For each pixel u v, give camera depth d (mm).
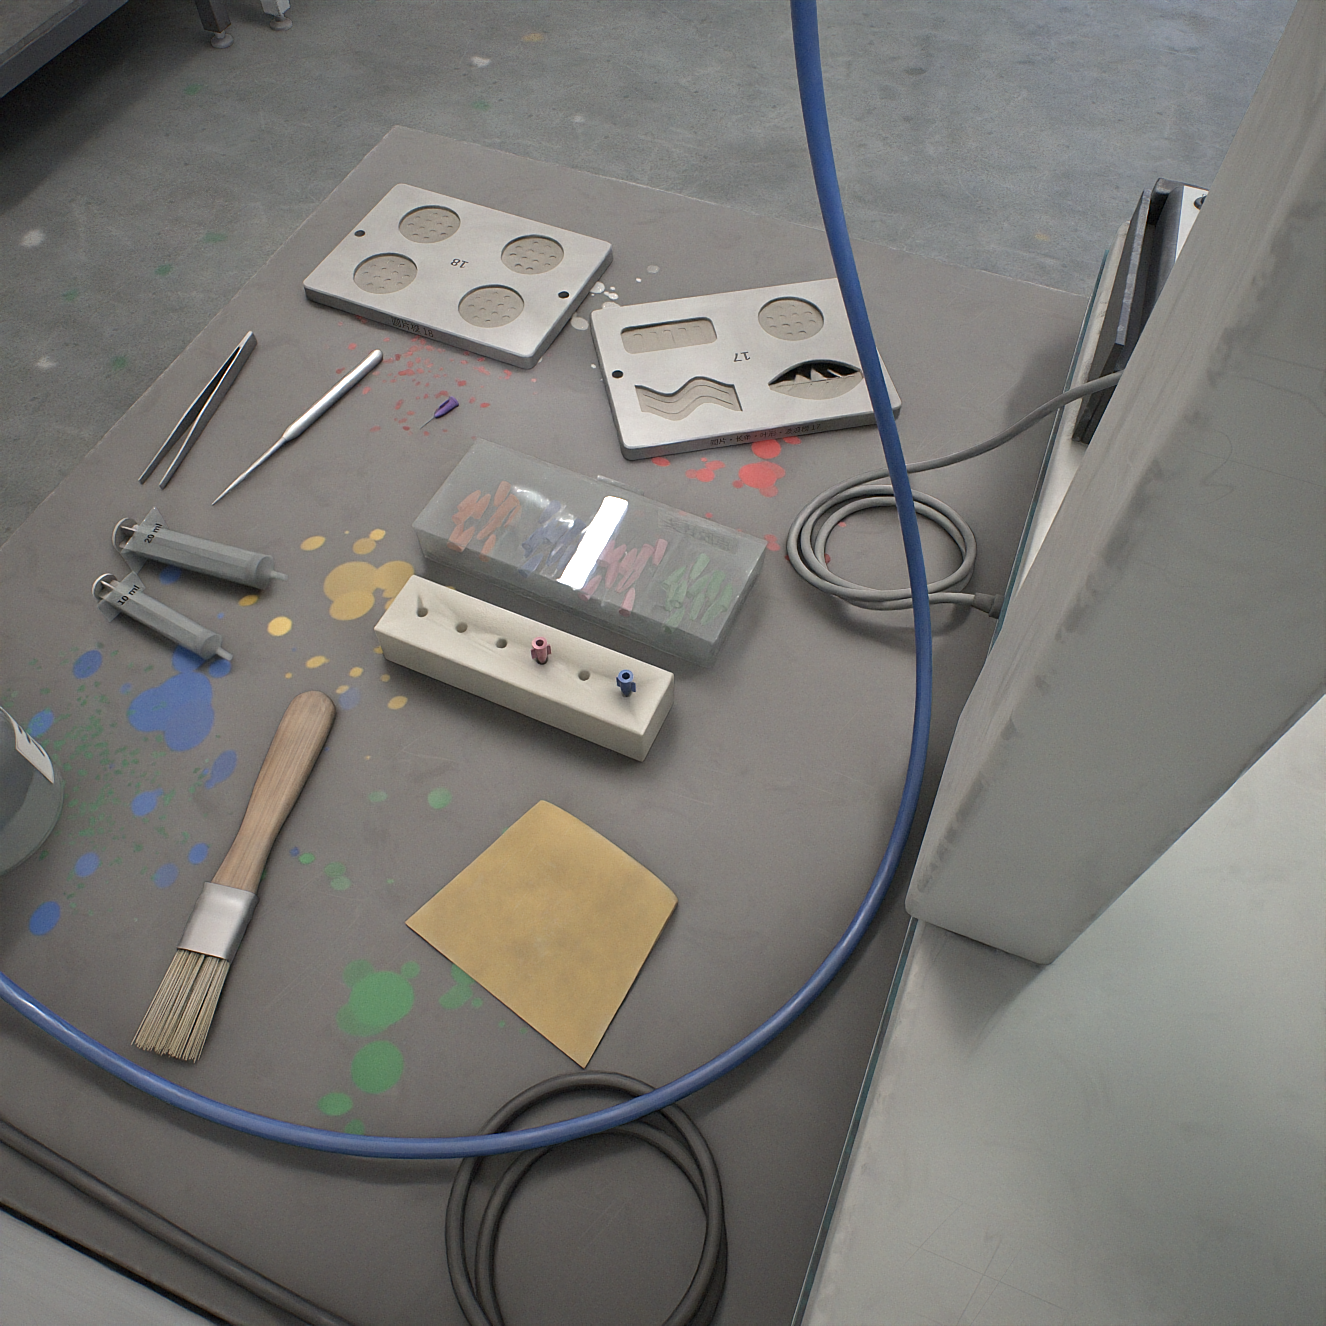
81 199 1892
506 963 502
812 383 697
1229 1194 375
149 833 538
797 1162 458
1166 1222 370
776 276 768
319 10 2238
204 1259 432
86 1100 471
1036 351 727
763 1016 491
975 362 721
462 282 746
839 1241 369
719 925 514
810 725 572
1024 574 523
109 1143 461
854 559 632
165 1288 433
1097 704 275
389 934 511
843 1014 492
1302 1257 364
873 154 1966
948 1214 372
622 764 560
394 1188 453
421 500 655
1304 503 204
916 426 690
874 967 503
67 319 1723
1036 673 279
